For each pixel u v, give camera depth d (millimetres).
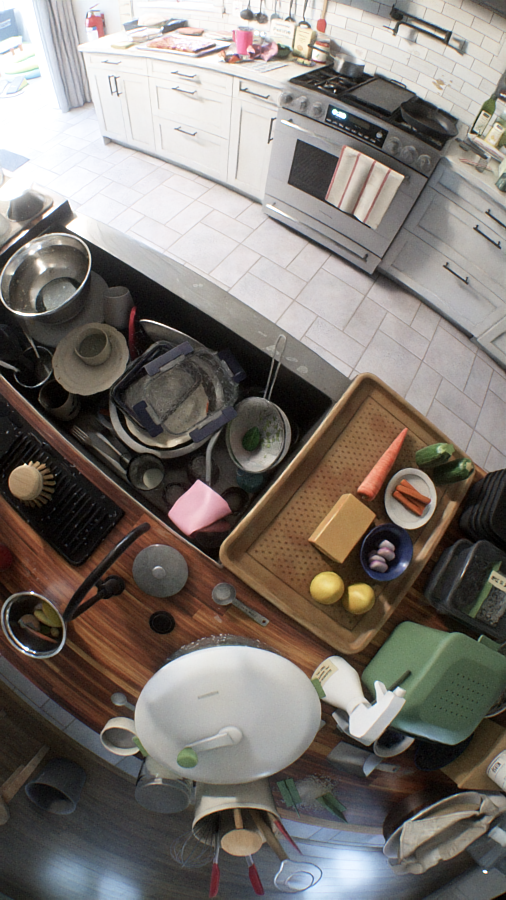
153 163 2257
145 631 512
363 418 648
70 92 2492
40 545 557
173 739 316
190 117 1718
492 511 480
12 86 2933
